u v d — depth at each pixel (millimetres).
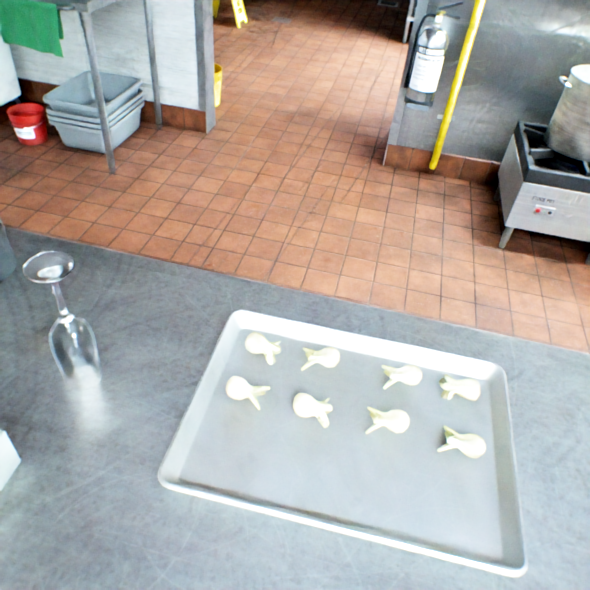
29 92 3559
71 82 3141
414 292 2379
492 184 3201
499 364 852
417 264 2540
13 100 3439
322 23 5698
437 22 2603
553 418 778
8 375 759
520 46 2688
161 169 3039
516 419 771
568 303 2406
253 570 585
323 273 2431
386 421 726
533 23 2608
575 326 2290
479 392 776
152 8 3006
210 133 3445
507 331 2232
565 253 2711
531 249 2715
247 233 2624
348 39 5318
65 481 646
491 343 887
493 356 864
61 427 702
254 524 624
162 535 606
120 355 804
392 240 2678
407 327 900
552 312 2349
